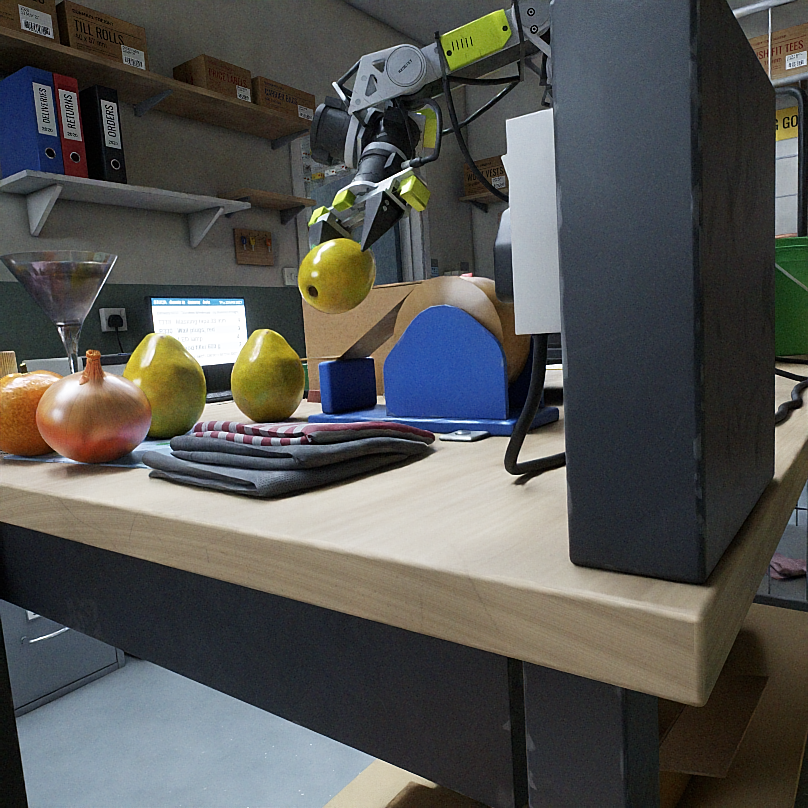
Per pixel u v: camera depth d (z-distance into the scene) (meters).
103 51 2.256
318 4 3.438
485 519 0.297
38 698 1.783
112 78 2.351
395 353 0.571
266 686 0.418
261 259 3.138
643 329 0.208
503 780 0.319
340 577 0.274
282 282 3.271
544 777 0.252
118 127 2.291
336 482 0.390
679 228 0.198
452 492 0.349
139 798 1.394
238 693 0.437
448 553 0.255
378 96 0.743
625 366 0.213
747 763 1.063
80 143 2.184
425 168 4.254
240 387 0.664
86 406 0.470
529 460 0.417
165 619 0.477
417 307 0.565
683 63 0.191
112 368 2.082
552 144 0.254
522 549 0.254
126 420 0.484
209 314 2.740
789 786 1.006
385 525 0.297
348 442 0.407
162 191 2.431
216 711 1.704
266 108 2.816
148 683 1.868
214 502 0.361
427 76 0.745
